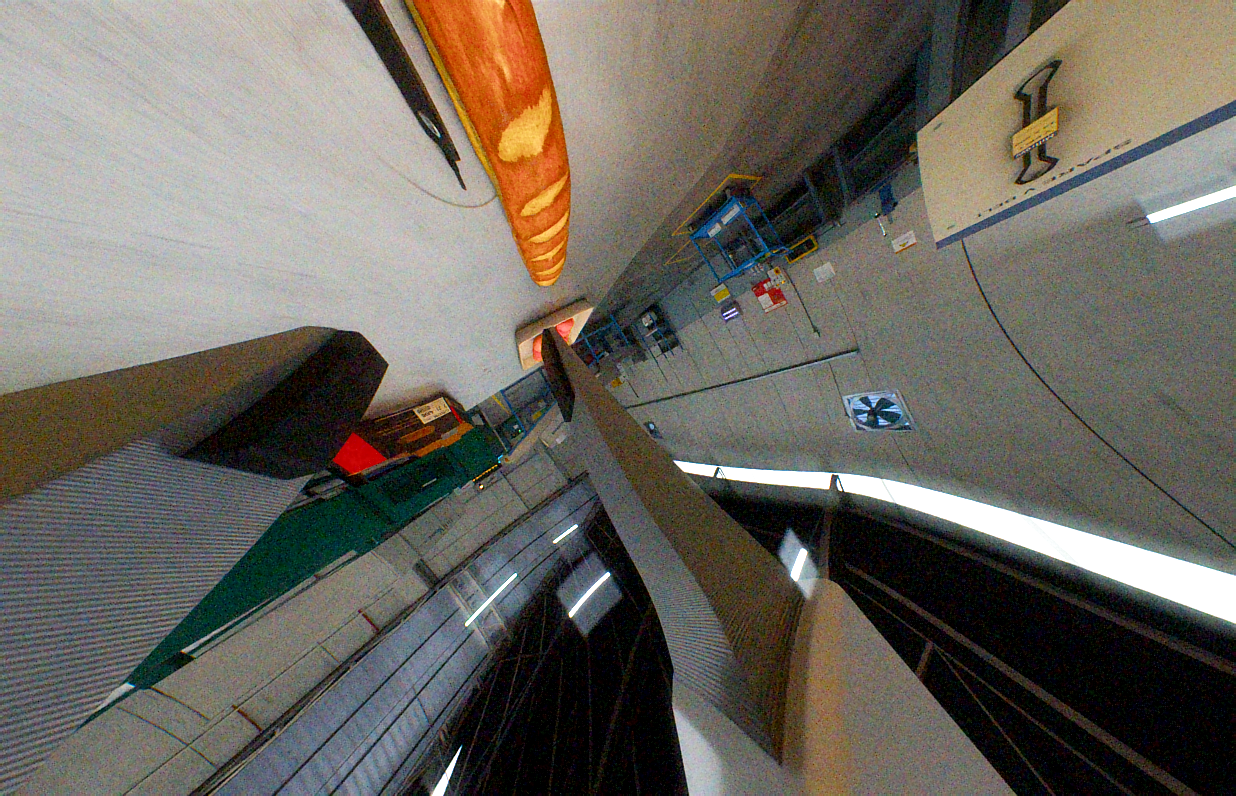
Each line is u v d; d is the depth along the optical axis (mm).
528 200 187
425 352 383
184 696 2247
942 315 3049
